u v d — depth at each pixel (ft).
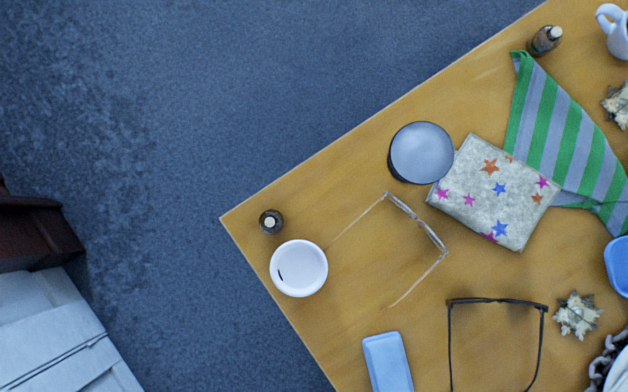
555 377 3.858
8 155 6.331
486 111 3.910
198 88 6.345
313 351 3.868
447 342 3.867
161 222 6.305
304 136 6.327
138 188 6.316
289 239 3.889
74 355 5.378
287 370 6.256
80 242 6.278
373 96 6.337
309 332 3.871
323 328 3.872
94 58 6.358
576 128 3.837
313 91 6.341
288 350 6.262
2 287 5.156
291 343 6.264
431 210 3.892
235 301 6.279
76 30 6.367
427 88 3.915
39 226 5.743
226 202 6.309
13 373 4.423
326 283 3.880
